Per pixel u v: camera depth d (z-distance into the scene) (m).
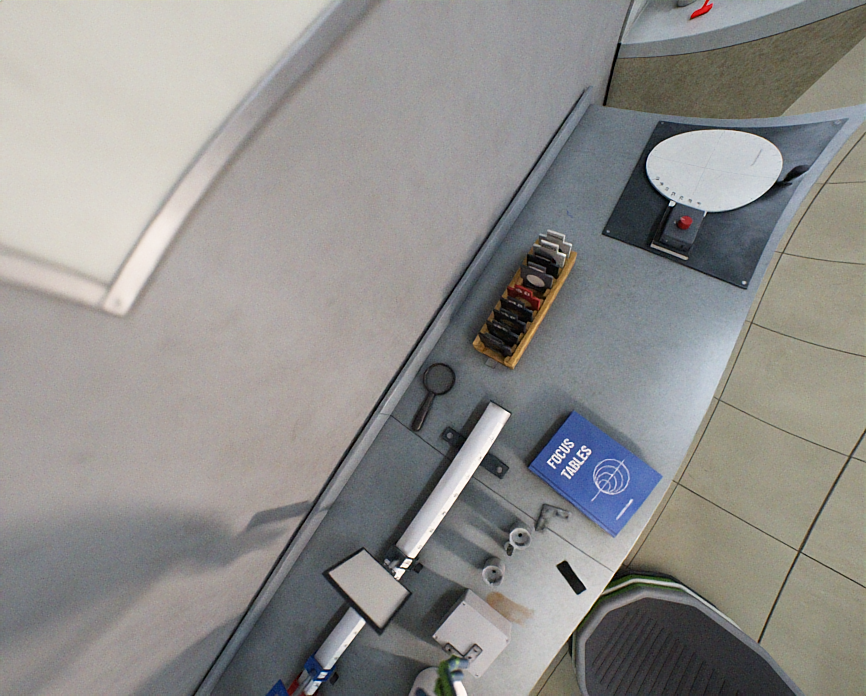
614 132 0.744
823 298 1.067
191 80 0.171
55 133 0.143
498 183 0.642
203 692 0.625
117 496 0.267
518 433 0.615
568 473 0.533
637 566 1.042
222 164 0.212
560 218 0.725
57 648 0.301
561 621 0.475
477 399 0.667
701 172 0.608
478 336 0.658
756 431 1.023
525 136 0.630
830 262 1.096
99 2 0.140
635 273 0.620
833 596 0.853
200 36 0.165
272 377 0.394
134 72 0.153
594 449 0.529
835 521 0.889
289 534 0.654
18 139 0.138
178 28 0.158
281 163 0.262
